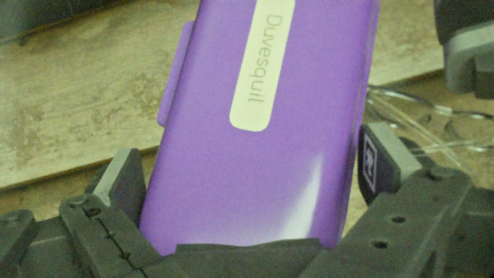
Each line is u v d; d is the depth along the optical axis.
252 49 0.154
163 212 0.144
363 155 0.141
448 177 0.099
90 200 0.124
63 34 0.651
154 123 0.547
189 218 0.140
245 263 0.089
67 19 0.662
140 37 0.611
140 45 0.605
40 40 0.657
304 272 0.070
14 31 0.670
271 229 0.134
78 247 0.104
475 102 0.460
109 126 0.562
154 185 0.150
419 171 0.106
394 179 0.112
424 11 0.520
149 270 0.077
